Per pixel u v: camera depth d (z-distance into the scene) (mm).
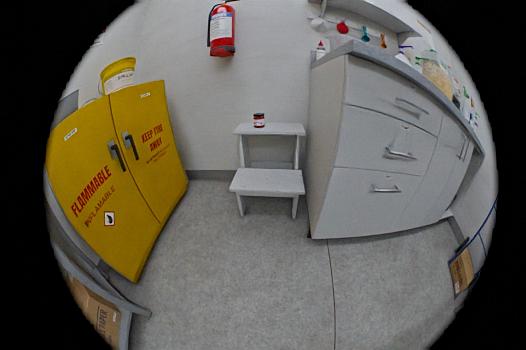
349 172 452
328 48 584
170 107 876
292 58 665
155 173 705
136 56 476
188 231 837
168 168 829
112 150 365
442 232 608
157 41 474
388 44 417
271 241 806
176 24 413
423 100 235
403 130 326
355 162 427
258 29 539
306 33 536
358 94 298
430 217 578
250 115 926
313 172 749
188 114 921
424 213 554
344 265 652
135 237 514
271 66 711
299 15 444
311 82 700
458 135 224
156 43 484
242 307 504
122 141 422
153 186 692
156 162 706
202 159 1163
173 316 394
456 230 497
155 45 495
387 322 313
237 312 482
